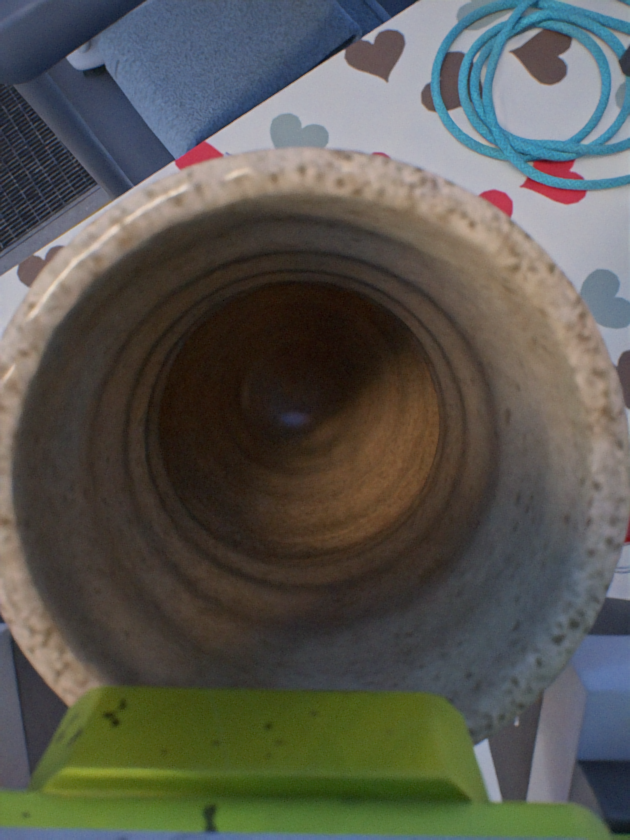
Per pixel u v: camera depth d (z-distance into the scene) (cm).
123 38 64.4
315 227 7.4
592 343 6.6
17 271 40.5
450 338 9.4
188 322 10.2
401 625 9.2
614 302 35.6
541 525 7.8
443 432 12.1
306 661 9.0
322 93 39.6
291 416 21.8
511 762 9.6
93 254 6.2
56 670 6.8
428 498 11.7
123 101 77.1
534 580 7.6
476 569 8.9
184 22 64.6
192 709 5.0
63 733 5.1
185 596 9.4
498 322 7.6
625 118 36.5
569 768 7.5
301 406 21.8
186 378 17.7
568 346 6.6
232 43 63.3
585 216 36.5
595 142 36.4
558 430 7.4
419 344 11.8
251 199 6.3
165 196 6.2
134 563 9.0
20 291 40.3
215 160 6.2
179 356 16.9
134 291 7.3
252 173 6.2
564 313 6.5
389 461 18.2
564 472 7.4
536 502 8.0
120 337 7.9
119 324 7.6
